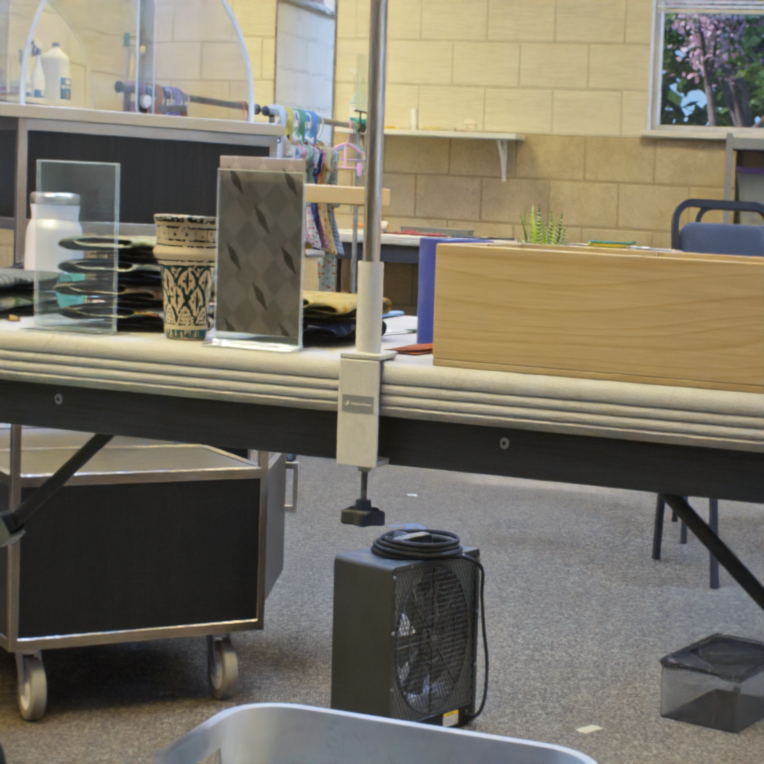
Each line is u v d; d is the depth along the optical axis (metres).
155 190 3.607
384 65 1.815
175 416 1.946
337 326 1.980
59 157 3.496
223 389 1.878
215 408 1.929
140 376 1.909
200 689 3.895
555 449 1.801
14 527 2.394
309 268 10.448
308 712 2.610
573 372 1.759
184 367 1.891
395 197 10.242
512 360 1.779
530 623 4.687
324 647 4.319
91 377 1.932
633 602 5.009
